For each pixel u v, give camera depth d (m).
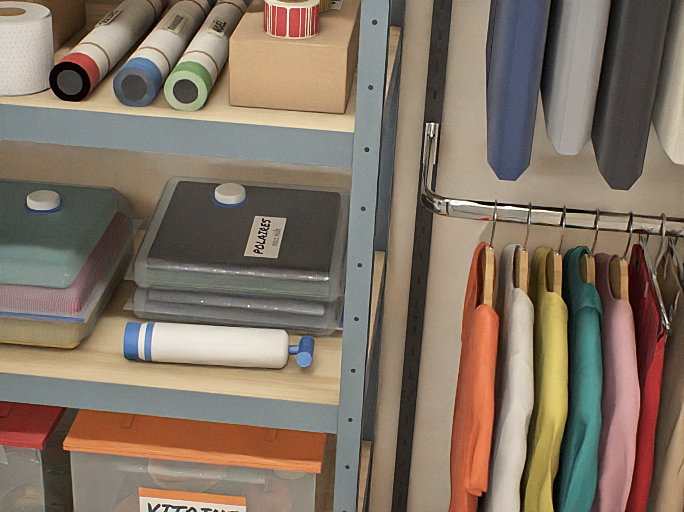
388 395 2.272
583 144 1.440
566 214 1.741
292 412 1.663
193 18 1.742
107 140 1.510
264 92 1.521
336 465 1.692
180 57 1.648
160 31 1.636
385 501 2.383
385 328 2.209
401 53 1.898
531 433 1.823
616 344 1.686
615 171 1.442
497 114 1.436
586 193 2.052
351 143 1.478
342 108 1.521
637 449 1.715
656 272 1.769
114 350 1.750
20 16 1.512
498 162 1.456
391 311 2.192
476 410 1.642
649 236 2.075
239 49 1.498
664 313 1.665
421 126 2.029
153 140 1.503
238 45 1.496
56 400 1.695
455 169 2.057
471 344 1.768
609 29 1.479
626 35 1.377
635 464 1.721
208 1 1.838
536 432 1.685
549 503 1.672
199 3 1.799
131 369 1.707
